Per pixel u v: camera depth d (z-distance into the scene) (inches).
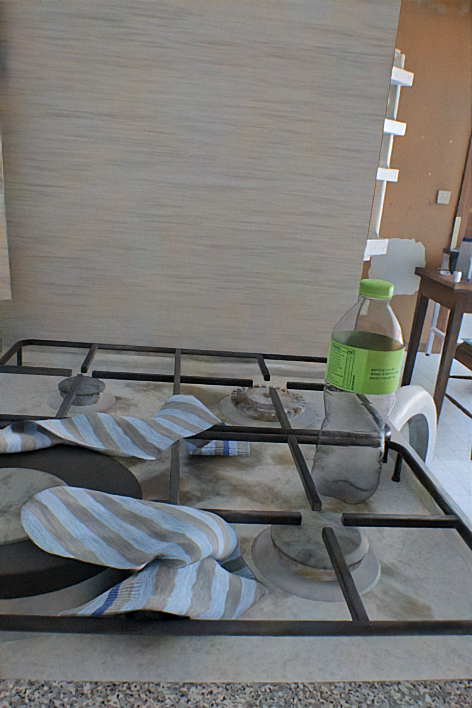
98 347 31.86
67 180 31.30
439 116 146.86
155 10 29.08
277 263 33.67
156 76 30.06
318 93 30.97
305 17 29.75
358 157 32.19
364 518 17.60
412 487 22.79
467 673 14.01
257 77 30.48
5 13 28.52
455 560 18.46
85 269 32.86
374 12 29.92
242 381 28.35
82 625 12.51
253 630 12.91
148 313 33.95
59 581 14.39
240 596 14.85
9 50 29.07
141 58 29.73
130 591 13.64
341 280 34.30
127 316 33.91
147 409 27.83
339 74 30.76
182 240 32.82
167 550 14.26
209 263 33.35
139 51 29.61
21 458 19.06
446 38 141.12
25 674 12.85
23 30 28.84
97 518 16.09
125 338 34.30
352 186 32.66
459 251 108.60
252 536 18.80
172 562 14.34
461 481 93.72
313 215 32.99
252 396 28.53
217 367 33.67
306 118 31.32
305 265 33.84
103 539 15.23
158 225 32.45
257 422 27.39
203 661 13.74
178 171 31.64
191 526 15.53
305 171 32.19
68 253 32.51
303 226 33.13
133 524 15.91
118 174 31.43
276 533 17.56
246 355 32.72
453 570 17.95
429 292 111.92
